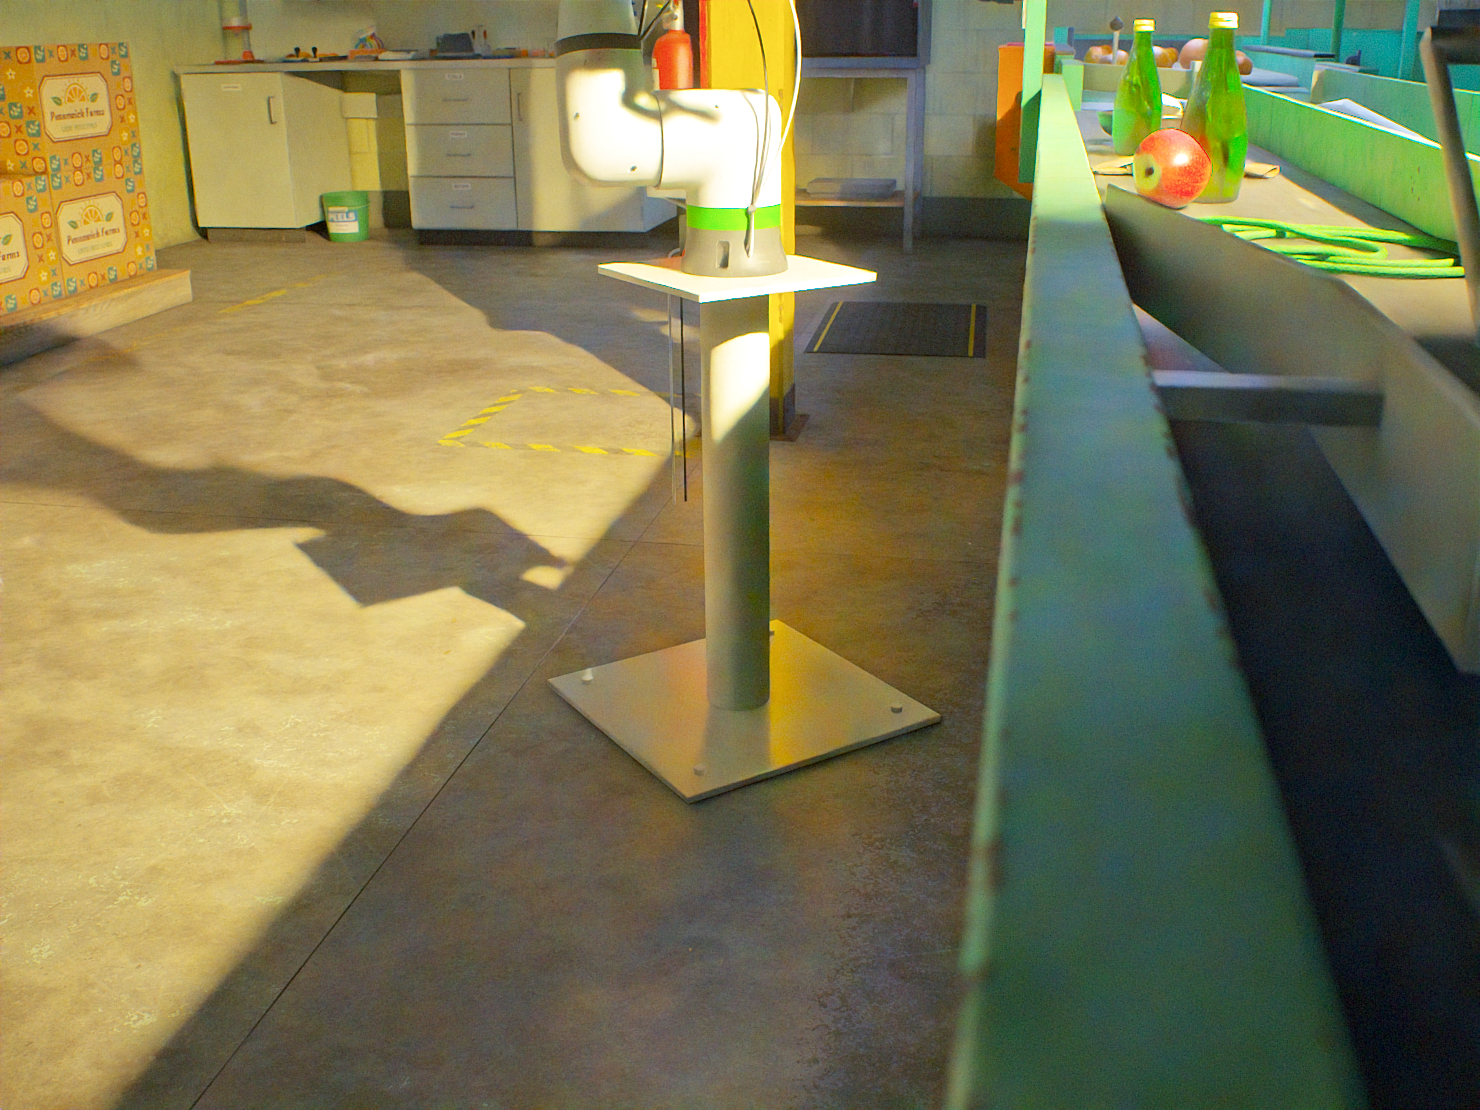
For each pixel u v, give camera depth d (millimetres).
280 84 6994
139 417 4058
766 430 2138
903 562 2912
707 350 2087
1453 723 354
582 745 2183
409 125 6957
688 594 2758
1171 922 186
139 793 2047
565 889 1818
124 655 2503
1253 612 424
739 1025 1566
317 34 7554
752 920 1752
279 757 2150
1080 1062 161
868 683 2353
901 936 1718
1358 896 283
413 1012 1587
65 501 3334
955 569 2872
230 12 7628
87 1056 1511
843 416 3990
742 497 2143
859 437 3788
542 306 5590
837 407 4084
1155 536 326
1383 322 486
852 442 3743
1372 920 275
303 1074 1490
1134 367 485
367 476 3497
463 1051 1526
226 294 5948
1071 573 304
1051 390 455
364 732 2226
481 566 2908
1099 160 2000
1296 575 453
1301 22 6627
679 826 1960
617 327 5186
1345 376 525
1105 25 6804
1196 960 178
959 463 3559
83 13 6510
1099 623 279
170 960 1674
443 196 7024
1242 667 387
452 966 1667
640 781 2078
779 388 3759
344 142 7683
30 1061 1502
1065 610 285
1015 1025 167
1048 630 276
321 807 2011
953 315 5323
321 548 3016
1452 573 381
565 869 1861
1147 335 819
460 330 5167
